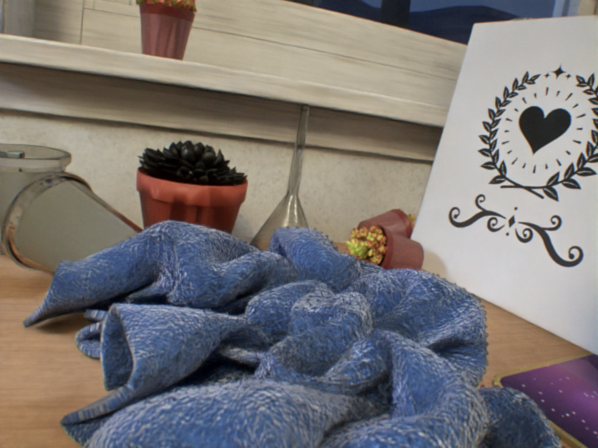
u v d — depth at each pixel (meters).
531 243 0.446
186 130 0.526
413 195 0.643
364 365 0.215
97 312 0.278
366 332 0.249
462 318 0.272
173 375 0.215
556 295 0.417
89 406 0.212
